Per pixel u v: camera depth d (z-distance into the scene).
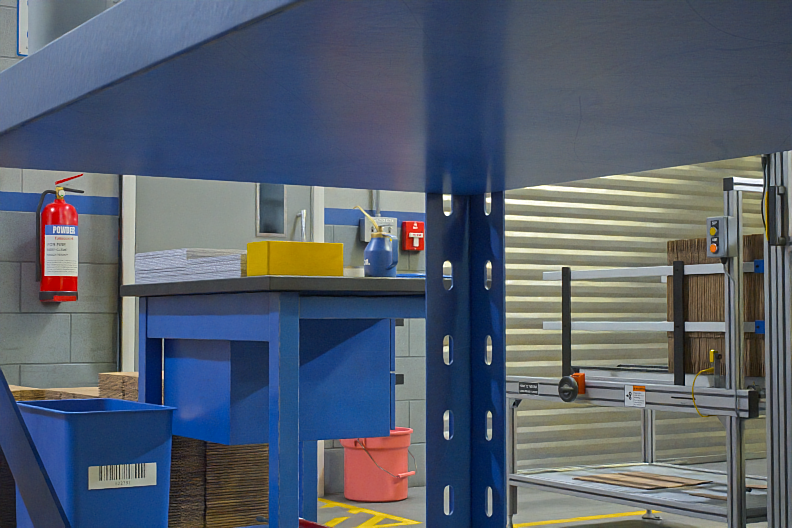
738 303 3.909
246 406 3.141
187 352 3.343
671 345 4.230
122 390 3.945
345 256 5.997
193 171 0.740
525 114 0.535
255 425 3.151
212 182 5.613
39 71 0.545
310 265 2.853
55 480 3.002
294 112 0.530
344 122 0.557
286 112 0.530
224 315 3.048
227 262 2.984
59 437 2.974
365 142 0.619
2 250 5.174
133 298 5.393
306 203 5.850
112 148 0.640
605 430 6.810
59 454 2.975
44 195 5.163
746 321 3.955
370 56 0.417
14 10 5.234
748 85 0.469
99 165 0.711
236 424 3.125
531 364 6.586
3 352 5.161
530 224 6.635
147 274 3.436
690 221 7.239
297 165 0.712
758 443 7.410
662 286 7.085
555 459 6.636
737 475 3.867
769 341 3.770
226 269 2.987
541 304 6.642
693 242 4.159
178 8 0.418
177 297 3.290
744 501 3.879
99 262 5.381
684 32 0.383
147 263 3.439
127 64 0.456
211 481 3.703
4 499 3.437
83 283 5.342
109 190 5.415
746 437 7.353
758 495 4.264
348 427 3.287
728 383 3.900
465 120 0.551
